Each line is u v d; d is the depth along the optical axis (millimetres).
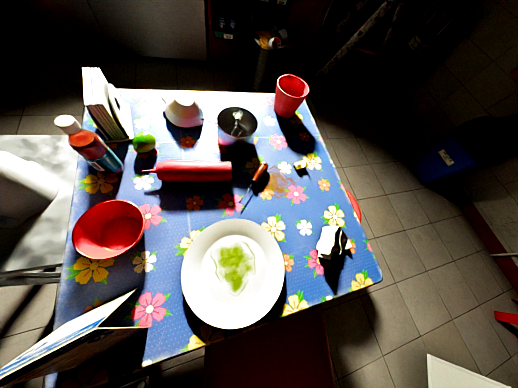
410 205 1615
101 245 361
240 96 632
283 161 557
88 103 368
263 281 401
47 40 1389
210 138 533
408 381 1050
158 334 332
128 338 319
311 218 498
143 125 502
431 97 1835
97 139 344
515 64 1338
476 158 1363
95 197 402
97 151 350
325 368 620
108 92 406
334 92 2069
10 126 1145
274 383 583
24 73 1317
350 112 1981
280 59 1366
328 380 610
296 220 485
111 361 305
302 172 556
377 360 1059
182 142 507
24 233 433
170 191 443
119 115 431
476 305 1349
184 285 354
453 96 1679
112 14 1344
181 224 418
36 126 1180
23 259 413
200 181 449
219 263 396
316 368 617
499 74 1413
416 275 1344
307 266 442
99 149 352
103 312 266
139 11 1363
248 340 607
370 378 1015
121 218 390
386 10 1493
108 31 1424
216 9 1451
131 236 380
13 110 1190
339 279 446
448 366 916
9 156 416
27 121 1181
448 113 1729
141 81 1522
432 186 1784
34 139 525
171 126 520
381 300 1209
